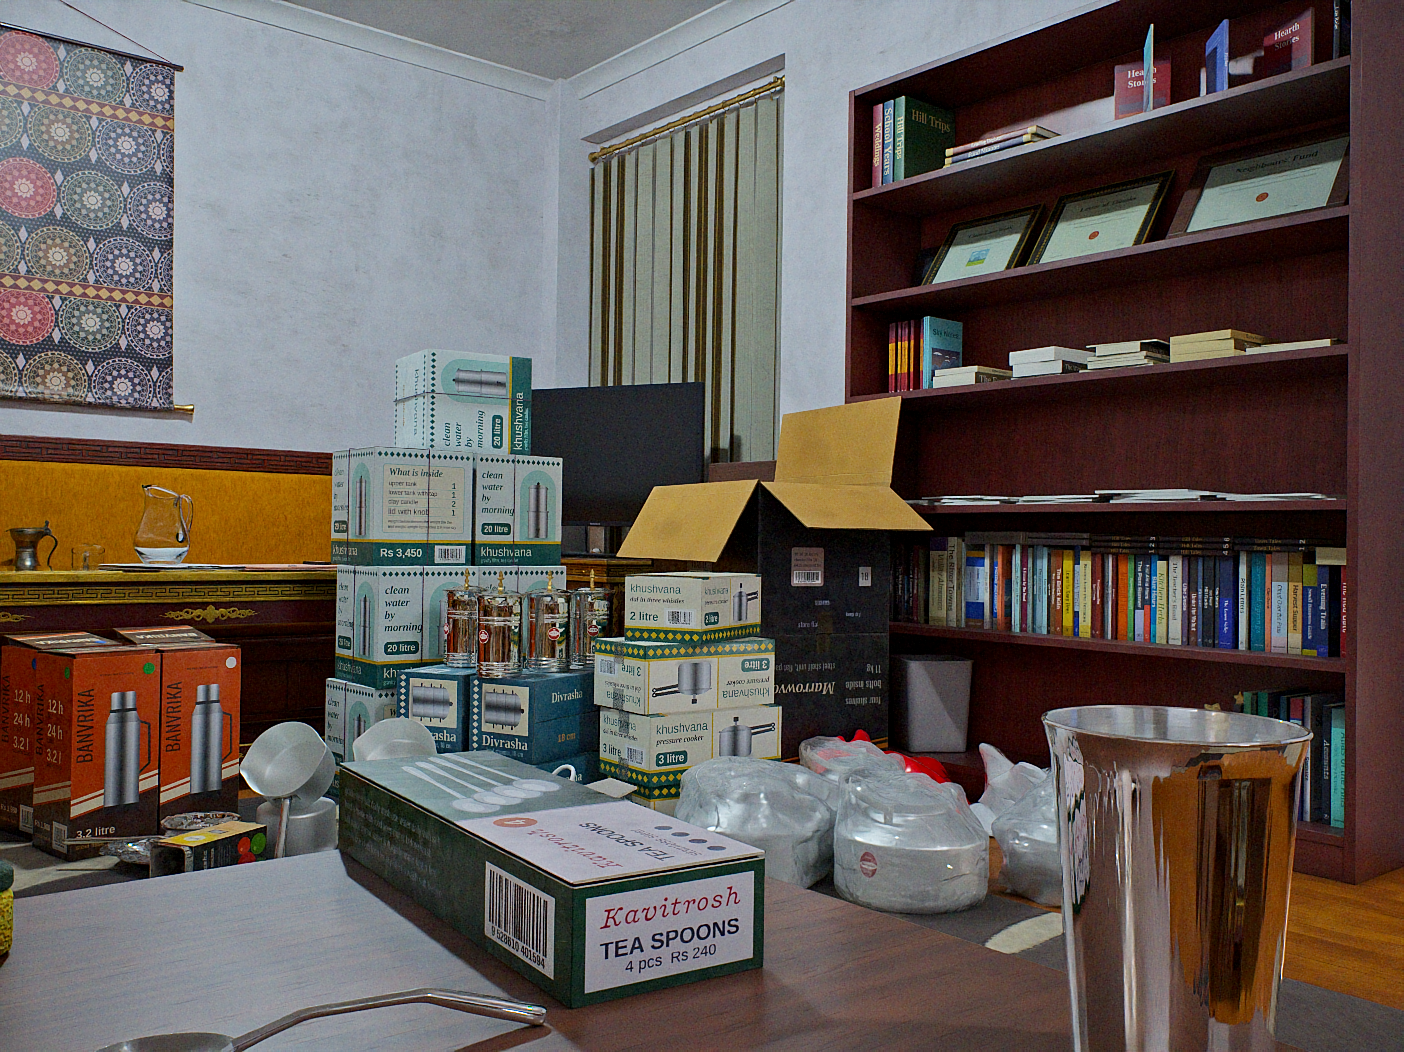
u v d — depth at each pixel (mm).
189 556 4513
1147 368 3039
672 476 4606
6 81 4221
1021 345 3707
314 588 3546
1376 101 2712
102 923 497
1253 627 2944
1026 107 3711
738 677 2923
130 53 4472
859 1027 403
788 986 439
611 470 4718
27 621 3090
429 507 3311
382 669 3176
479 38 5101
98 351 4396
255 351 4779
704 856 449
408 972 447
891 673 3925
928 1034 398
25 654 2852
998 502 3387
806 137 4463
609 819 506
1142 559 3168
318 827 2724
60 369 4317
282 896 538
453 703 2927
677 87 5048
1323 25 3043
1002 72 3606
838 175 4336
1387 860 2747
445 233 5296
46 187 4301
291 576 3483
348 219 5019
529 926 440
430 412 3406
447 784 572
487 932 470
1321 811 2845
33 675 2828
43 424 4310
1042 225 3659
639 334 5276
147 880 559
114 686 2712
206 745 2875
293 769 2798
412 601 3225
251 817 3079
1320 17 3049
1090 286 3466
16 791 2866
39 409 4302
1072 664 3551
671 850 457
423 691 2960
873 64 4219
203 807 2869
